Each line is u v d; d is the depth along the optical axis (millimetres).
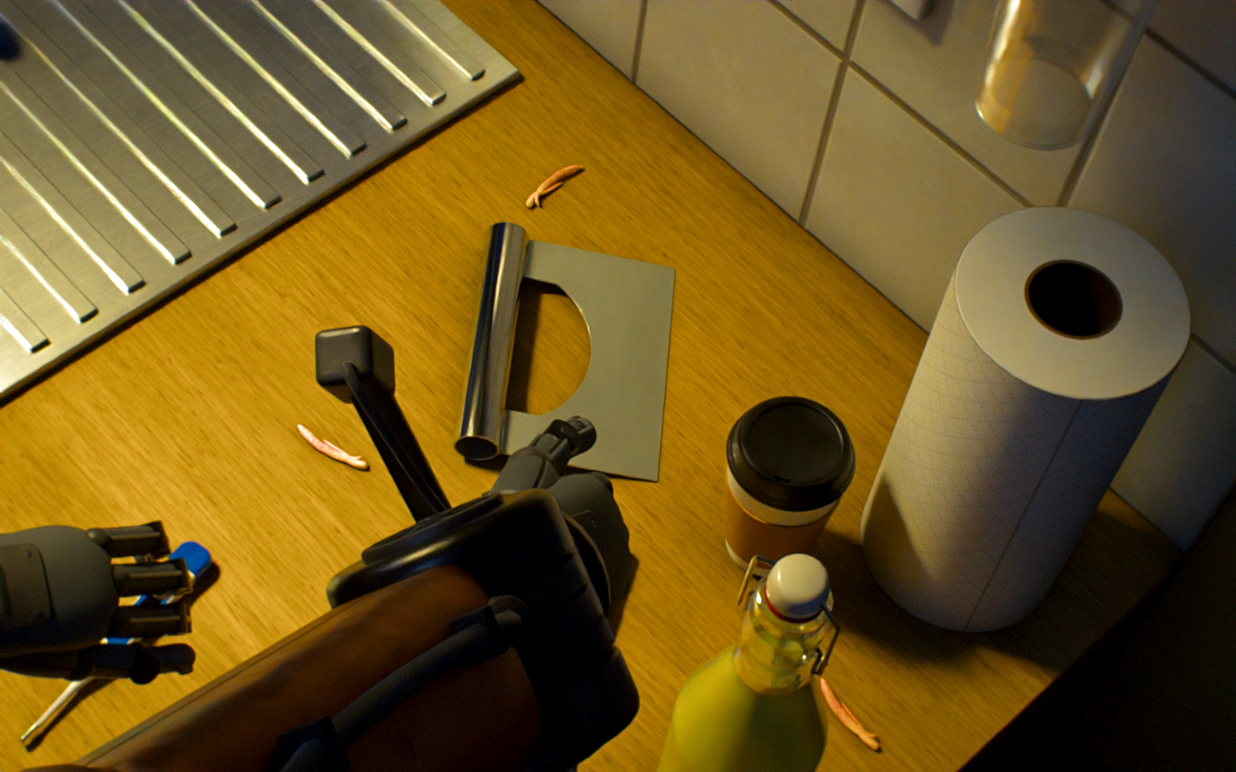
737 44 1168
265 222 1181
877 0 1052
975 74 1026
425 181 1219
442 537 517
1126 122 963
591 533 682
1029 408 901
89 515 1071
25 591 806
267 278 1168
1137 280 927
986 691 1057
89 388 1116
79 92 1221
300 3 1283
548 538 530
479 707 462
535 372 1147
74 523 1067
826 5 1086
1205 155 936
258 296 1161
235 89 1232
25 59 1237
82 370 1122
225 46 1256
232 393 1122
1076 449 922
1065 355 899
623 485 1110
